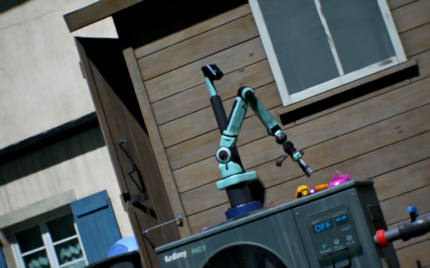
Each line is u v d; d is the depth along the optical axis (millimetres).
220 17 5650
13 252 14884
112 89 5931
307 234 4805
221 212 5623
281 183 5527
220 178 5629
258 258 5258
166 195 6003
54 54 14578
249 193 5097
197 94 5681
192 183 5678
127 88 6041
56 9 14586
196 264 4970
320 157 5461
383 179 5357
